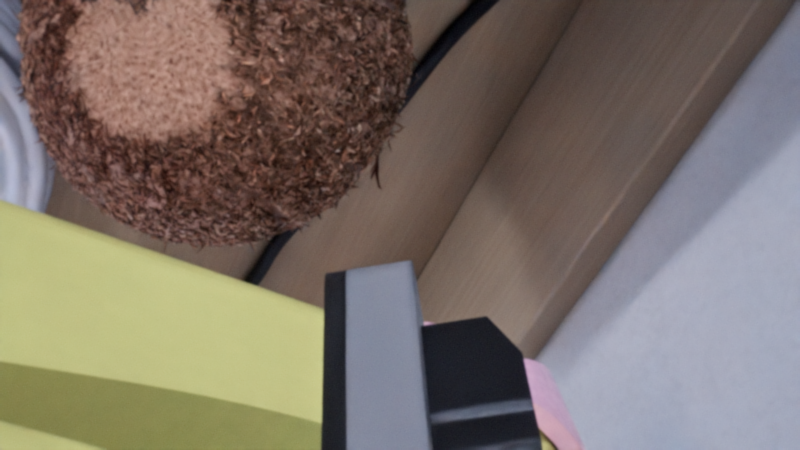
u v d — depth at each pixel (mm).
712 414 438
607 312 484
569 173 468
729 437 431
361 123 300
